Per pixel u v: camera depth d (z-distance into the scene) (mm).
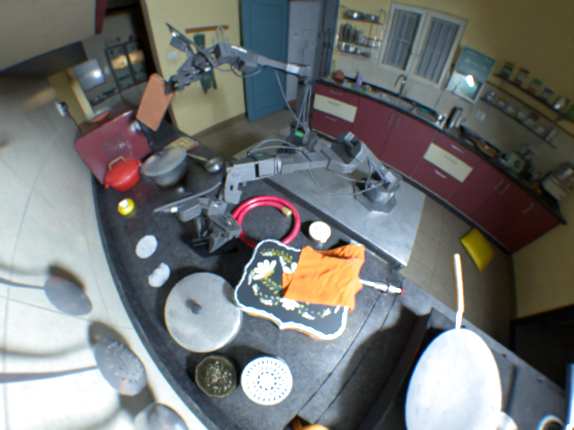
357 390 280
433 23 1053
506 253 1354
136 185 659
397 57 1569
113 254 406
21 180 151
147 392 165
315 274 373
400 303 411
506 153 1212
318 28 2610
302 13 2137
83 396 79
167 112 3415
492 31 678
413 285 441
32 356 60
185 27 1350
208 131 2614
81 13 101
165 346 311
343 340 360
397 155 1901
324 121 2309
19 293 82
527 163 980
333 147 484
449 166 1501
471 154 1250
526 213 993
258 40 1945
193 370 295
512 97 882
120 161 608
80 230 314
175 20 1211
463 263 1344
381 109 1697
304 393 282
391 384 257
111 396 109
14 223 113
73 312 129
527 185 927
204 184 667
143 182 671
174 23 1230
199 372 273
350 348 346
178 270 450
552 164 812
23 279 96
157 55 1373
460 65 1014
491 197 1266
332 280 363
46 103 329
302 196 729
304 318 317
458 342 233
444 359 218
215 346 301
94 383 103
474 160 1254
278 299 343
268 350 344
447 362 213
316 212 724
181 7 1142
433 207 1818
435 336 283
